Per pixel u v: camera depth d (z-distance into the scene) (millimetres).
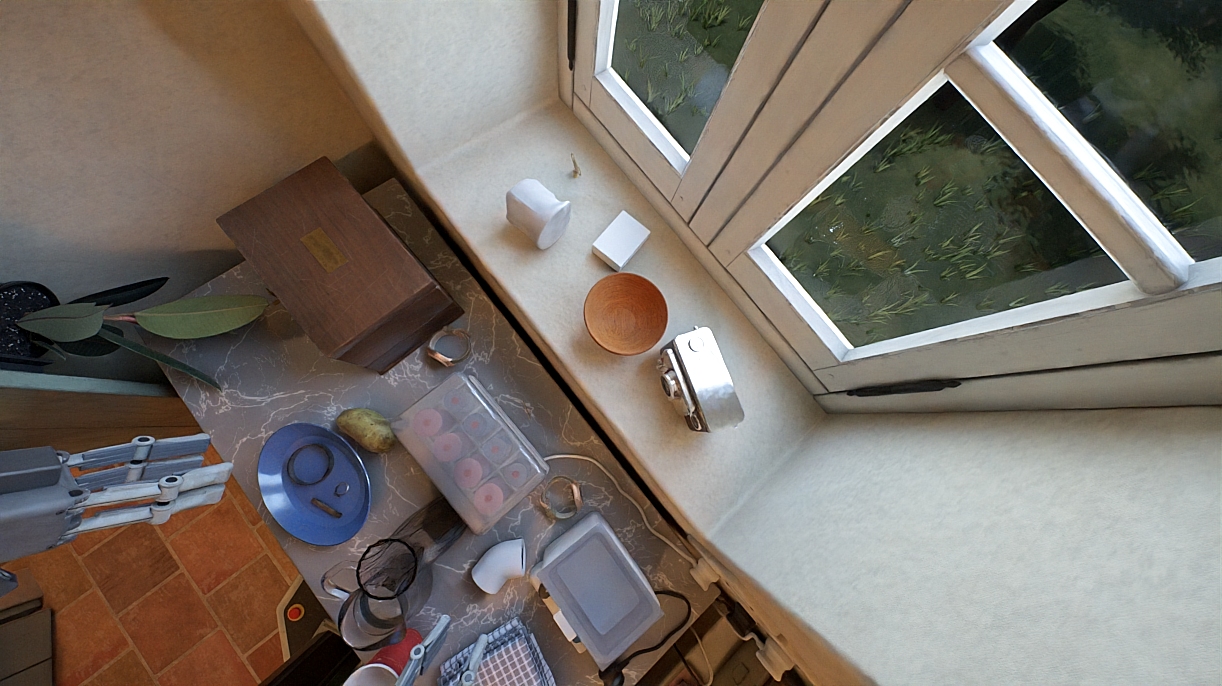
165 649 1175
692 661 707
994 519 245
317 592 540
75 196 465
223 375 579
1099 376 243
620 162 554
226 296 573
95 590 1179
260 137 556
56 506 272
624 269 537
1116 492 207
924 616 225
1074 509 216
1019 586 203
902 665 211
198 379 572
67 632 1145
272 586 1253
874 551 289
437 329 633
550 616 578
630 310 517
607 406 494
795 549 351
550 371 900
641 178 537
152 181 508
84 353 504
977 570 226
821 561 317
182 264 630
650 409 502
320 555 550
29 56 355
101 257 539
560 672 564
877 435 413
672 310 535
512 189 462
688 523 486
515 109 544
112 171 470
